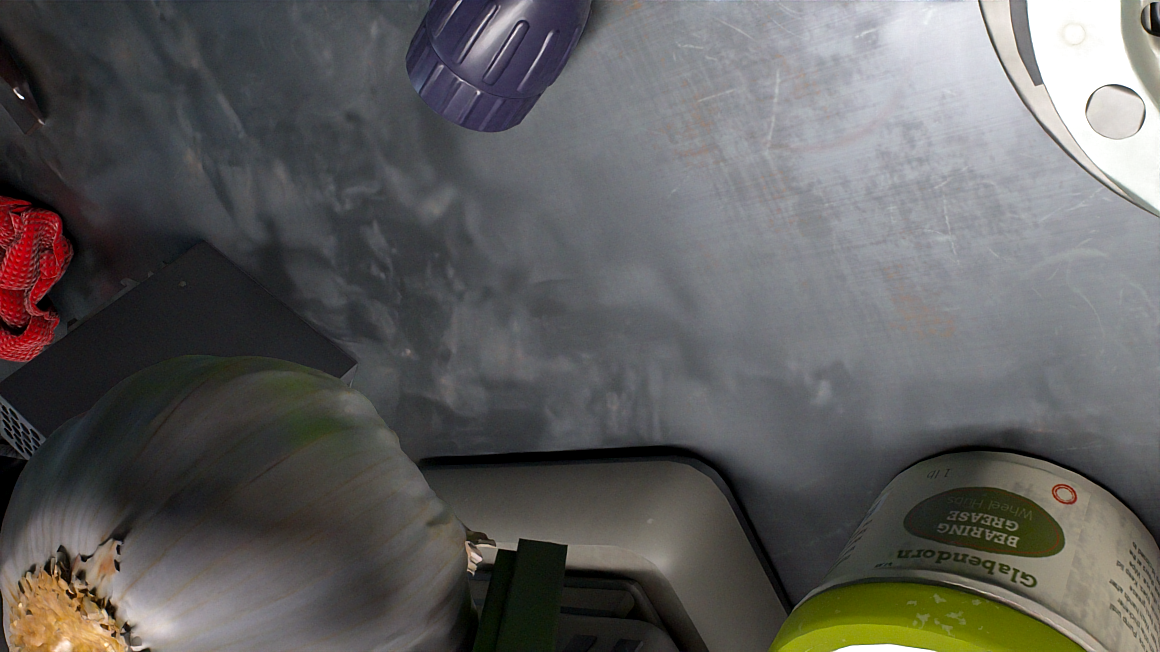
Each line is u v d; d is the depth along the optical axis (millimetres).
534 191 368
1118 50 177
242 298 489
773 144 306
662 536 370
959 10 255
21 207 577
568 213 366
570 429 432
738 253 336
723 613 382
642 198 344
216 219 488
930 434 334
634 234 355
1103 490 304
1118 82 180
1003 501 298
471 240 400
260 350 476
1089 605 270
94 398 434
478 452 477
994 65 257
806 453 368
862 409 344
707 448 394
